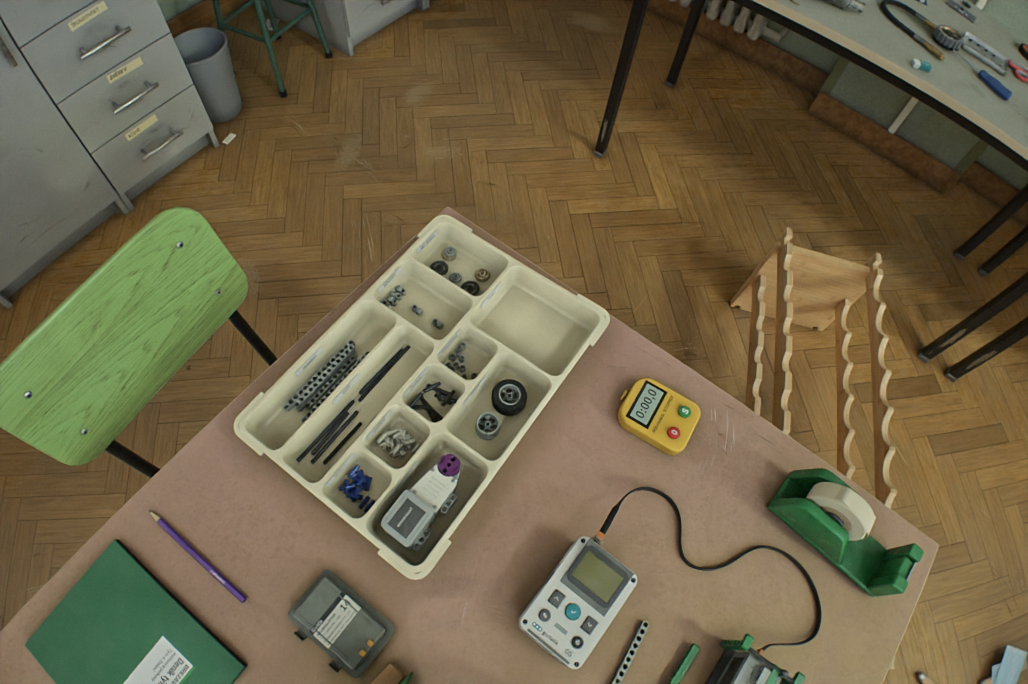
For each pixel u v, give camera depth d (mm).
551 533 615
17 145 1284
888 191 1865
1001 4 1327
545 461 653
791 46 2037
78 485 1313
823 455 1411
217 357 1489
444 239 789
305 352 665
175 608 556
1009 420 1467
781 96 2074
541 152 1875
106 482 1321
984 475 1389
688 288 1638
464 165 1837
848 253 1724
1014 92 1062
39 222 1458
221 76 1755
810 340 1570
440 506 591
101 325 656
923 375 1528
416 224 1717
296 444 625
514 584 590
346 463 615
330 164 1823
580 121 1953
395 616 571
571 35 2192
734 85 2089
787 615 579
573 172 1837
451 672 548
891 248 1744
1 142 1244
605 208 1770
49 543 1244
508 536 612
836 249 1730
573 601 536
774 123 1996
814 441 1428
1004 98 1036
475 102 1982
